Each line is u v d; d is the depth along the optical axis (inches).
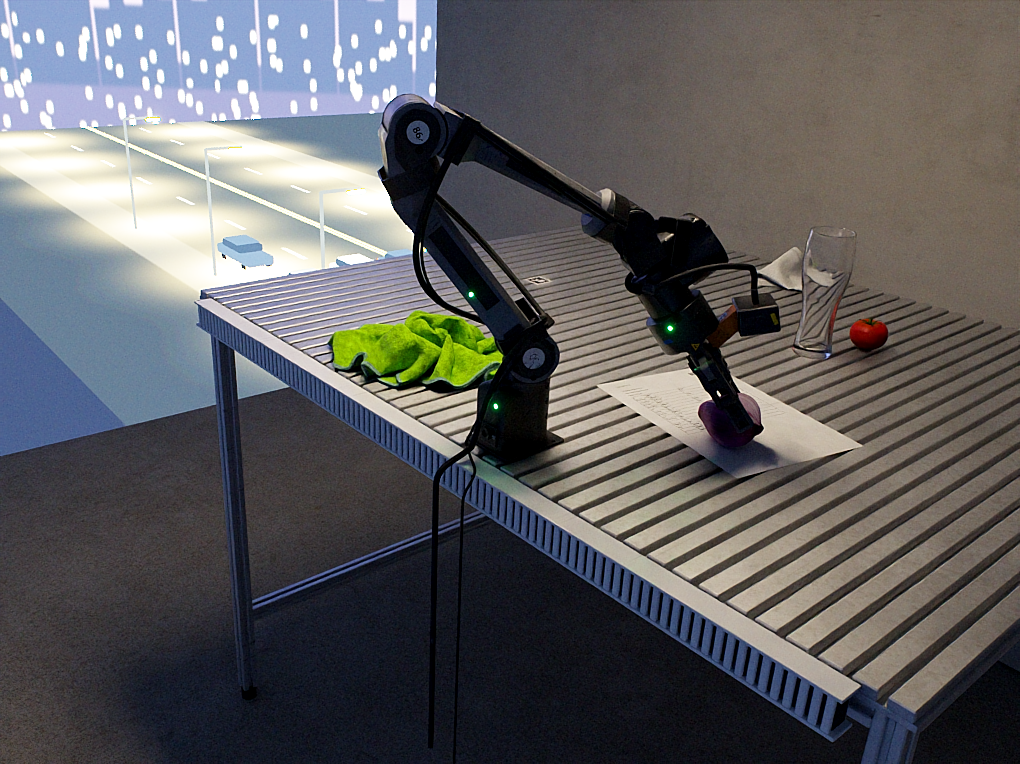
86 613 87.22
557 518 39.21
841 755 75.26
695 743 75.71
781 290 71.75
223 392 66.86
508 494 40.87
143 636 84.61
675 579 35.53
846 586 35.58
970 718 79.89
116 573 93.18
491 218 130.34
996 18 75.21
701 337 43.08
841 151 87.95
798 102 90.29
